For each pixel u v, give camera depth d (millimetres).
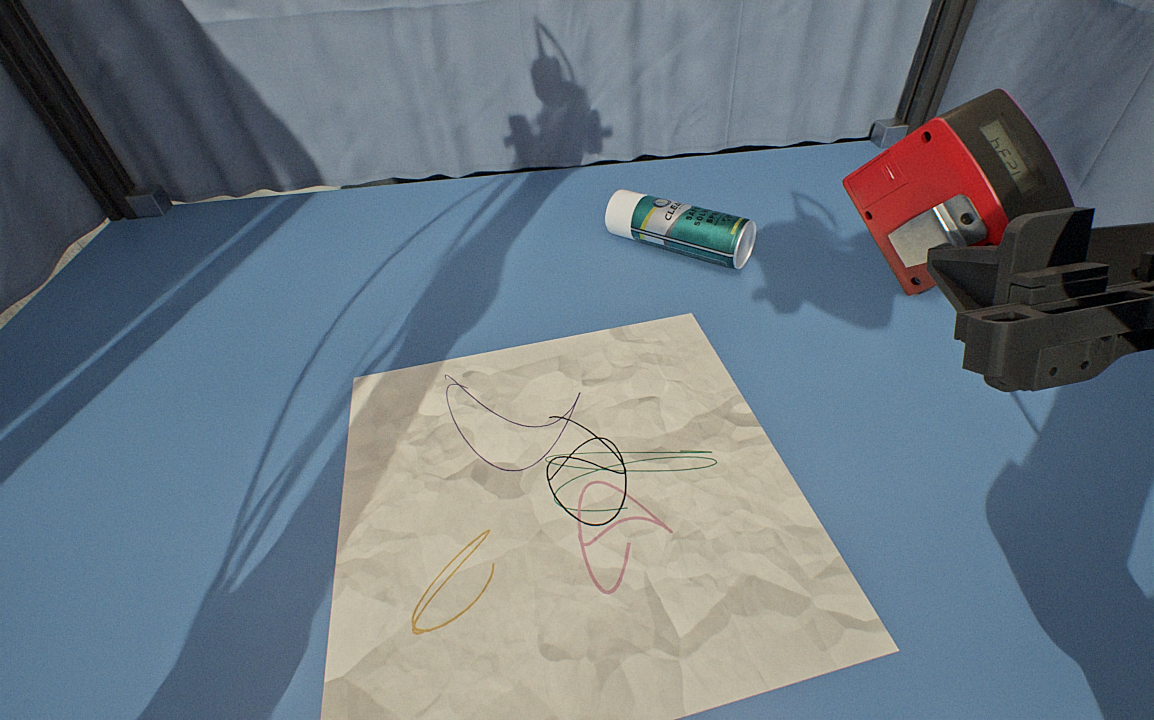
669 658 377
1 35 709
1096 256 242
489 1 791
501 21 810
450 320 657
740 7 839
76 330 672
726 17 837
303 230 828
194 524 469
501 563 432
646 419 533
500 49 833
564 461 501
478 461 505
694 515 456
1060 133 730
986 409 525
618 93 889
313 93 837
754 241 756
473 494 479
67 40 758
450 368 596
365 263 755
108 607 419
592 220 815
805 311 642
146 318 684
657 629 392
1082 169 694
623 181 904
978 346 172
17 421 565
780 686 362
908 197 266
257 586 427
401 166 930
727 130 960
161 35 762
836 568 418
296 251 785
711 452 501
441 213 850
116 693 376
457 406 555
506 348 616
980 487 464
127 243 821
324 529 460
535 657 381
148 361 625
